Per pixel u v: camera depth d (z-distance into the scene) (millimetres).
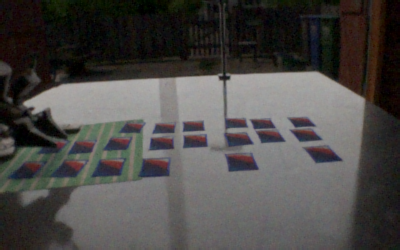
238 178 587
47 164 685
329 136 750
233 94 1193
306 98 1087
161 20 8062
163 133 838
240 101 1094
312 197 508
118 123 937
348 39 2421
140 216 488
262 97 1130
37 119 670
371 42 1753
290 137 760
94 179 610
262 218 466
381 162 602
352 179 550
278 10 7831
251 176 591
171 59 8224
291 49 8070
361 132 760
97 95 1316
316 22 5446
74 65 7634
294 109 973
